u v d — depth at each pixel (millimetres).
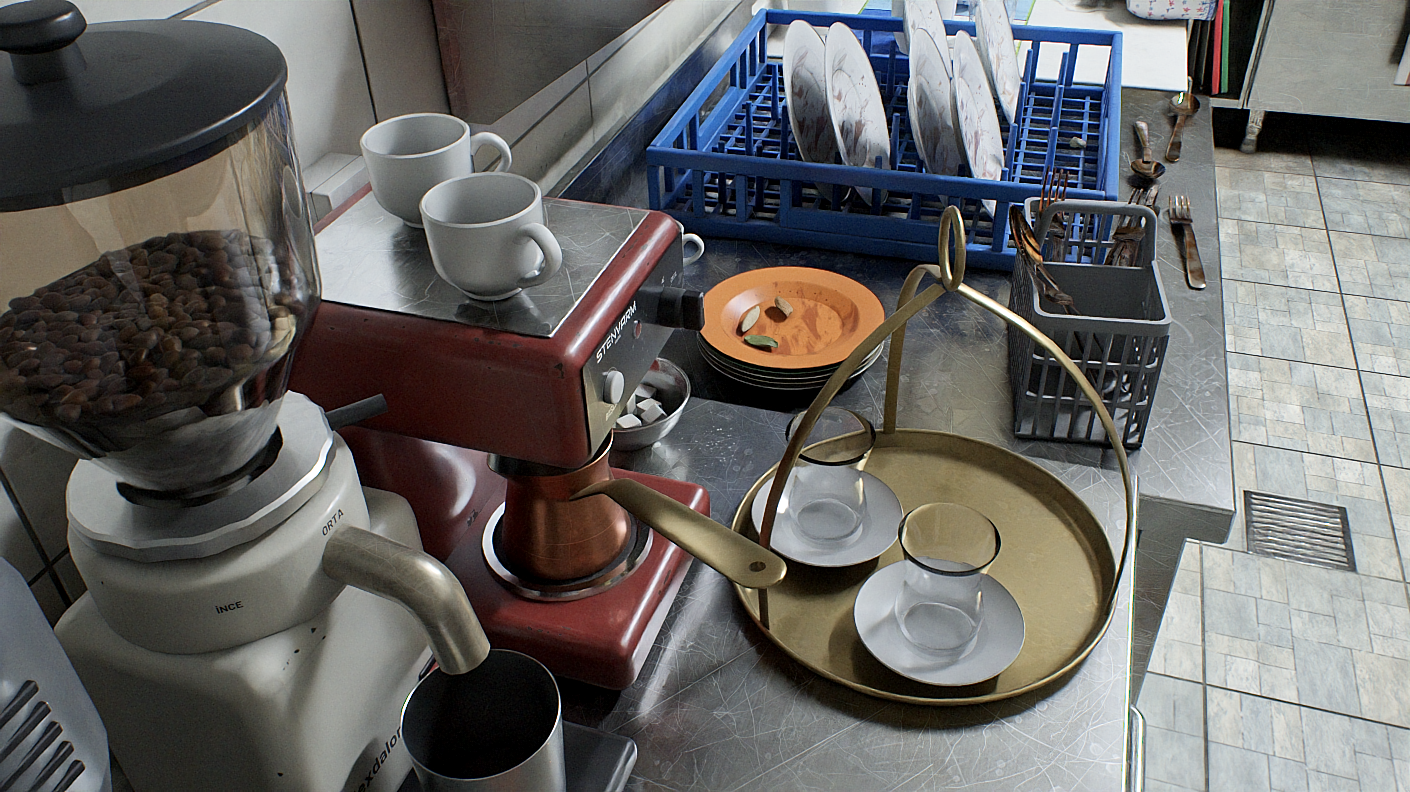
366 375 605
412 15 921
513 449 602
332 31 827
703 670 729
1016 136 1297
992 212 1233
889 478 873
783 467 669
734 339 1050
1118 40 1463
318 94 824
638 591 719
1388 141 3405
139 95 390
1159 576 981
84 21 402
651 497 641
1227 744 1717
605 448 727
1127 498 679
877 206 1263
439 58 970
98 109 381
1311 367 2490
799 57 1272
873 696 708
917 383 1041
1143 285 979
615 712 705
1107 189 1128
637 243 646
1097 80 1618
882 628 737
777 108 1502
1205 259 1204
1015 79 1505
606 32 921
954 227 630
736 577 564
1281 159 3331
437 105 979
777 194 1337
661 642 749
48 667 324
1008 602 744
